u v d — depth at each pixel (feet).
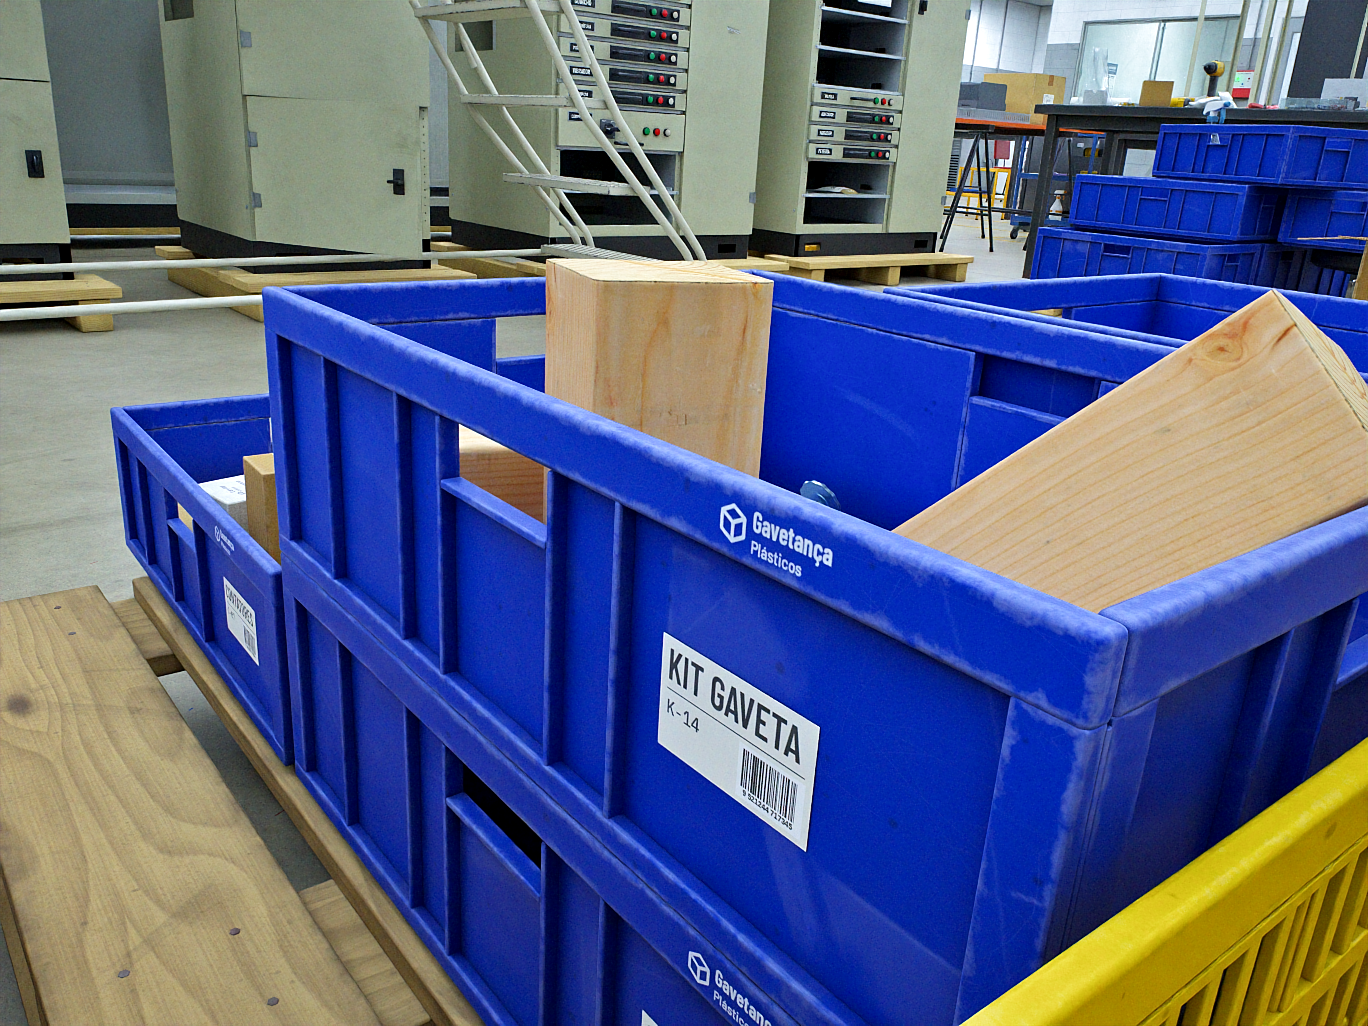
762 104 15.660
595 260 1.785
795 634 1.079
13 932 2.585
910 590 0.915
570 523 1.387
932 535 1.615
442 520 1.641
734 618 1.152
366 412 1.863
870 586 0.951
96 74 16.236
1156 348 2.028
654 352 1.587
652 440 1.203
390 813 2.095
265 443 3.878
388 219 10.150
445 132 18.316
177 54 11.704
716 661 1.189
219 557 2.797
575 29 9.251
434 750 1.868
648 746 1.326
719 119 14.042
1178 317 3.379
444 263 14.844
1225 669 0.998
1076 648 0.796
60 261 9.858
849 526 0.969
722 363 1.631
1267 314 1.319
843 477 2.719
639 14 12.840
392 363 1.680
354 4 10.766
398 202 10.055
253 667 2.698
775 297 2.807
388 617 1.913
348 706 2.158
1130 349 2.066
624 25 12.756
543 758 1.498
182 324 10.280
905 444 2.543
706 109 13.865
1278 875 0.898
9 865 2.186
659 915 1.320
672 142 13.683
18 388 7.663
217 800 2.431
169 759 2.574
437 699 1.756
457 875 1.867
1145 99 16.375
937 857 0.976
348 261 10.710
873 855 1.042
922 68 16.158
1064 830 0.833
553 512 1.374
